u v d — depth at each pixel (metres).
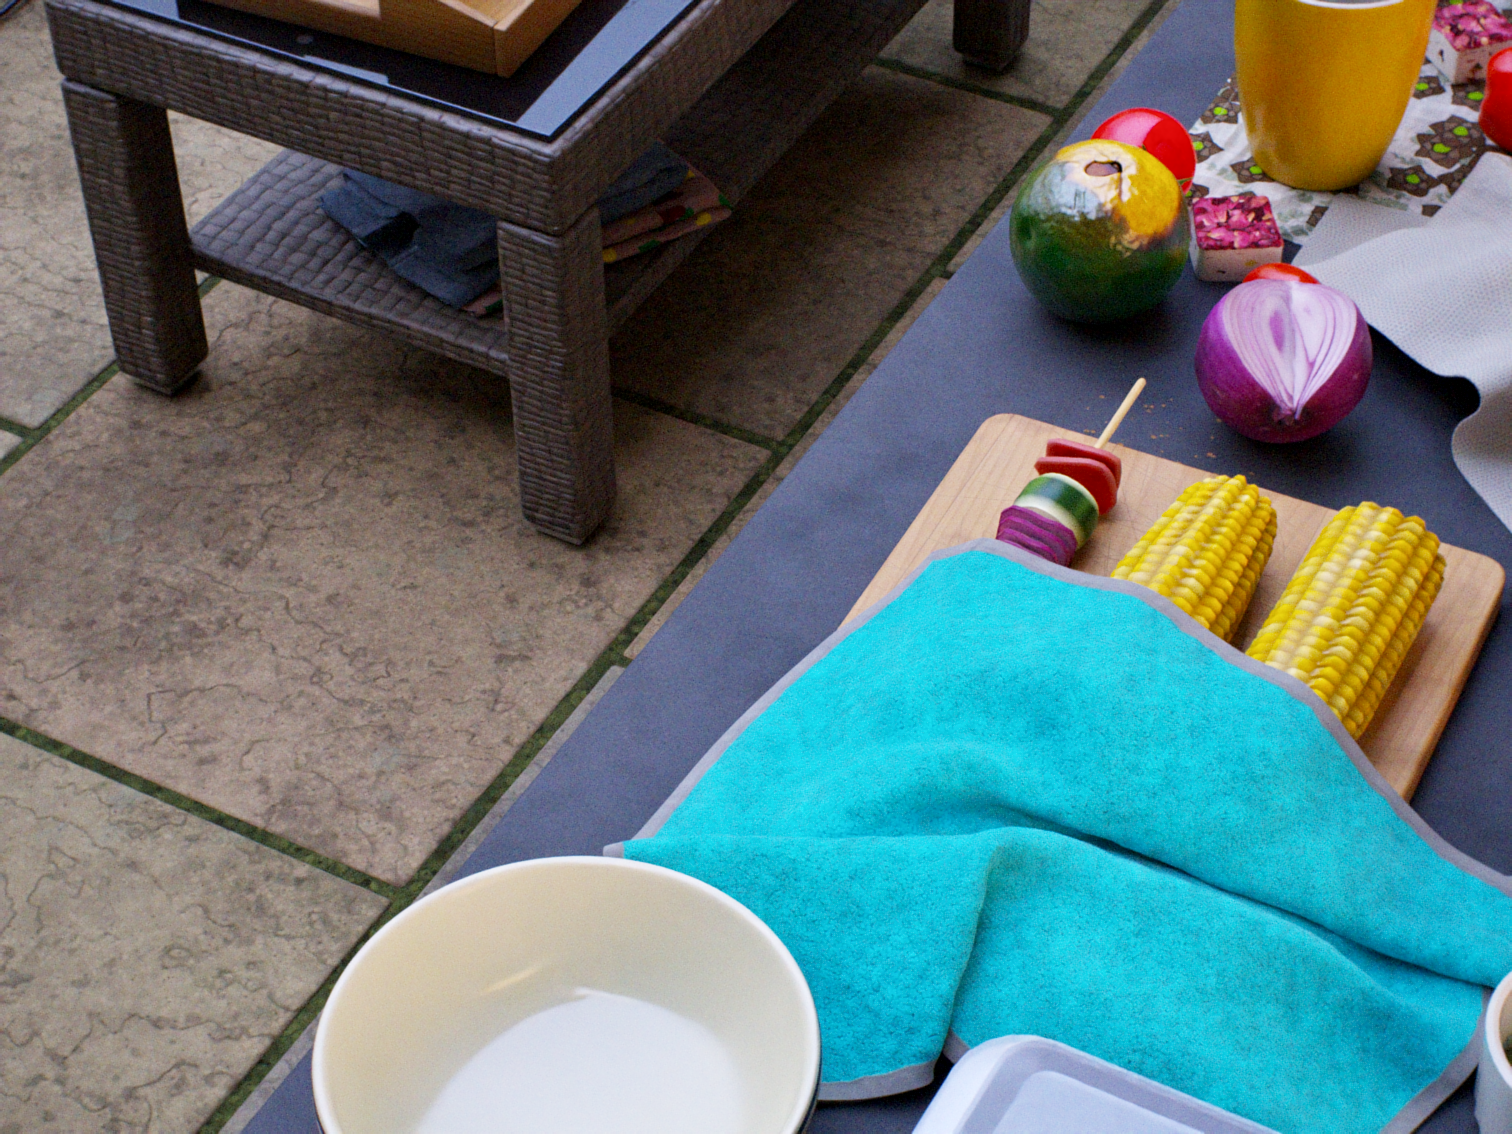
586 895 0.985
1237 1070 0.960
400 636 2.458
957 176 2.940
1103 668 1.037
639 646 2.445
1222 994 0.976
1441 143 1.386
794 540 1.186
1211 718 1.028
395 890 2.254
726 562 1.177
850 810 1.027
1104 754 1.021
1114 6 3.168
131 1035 2.149
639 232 2.599
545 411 2.433
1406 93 1.322
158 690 2.414
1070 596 1.080
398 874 2.263
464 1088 0.971
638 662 1.136
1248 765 1.014
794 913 1.006
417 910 0.965
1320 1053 0.975
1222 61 1.442
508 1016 0.989
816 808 1.034
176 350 2.658
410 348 2.743
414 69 2.322
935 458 1.223
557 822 1.074
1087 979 0.979
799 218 2.890
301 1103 0.982
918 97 3.044
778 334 2.754
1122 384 1.257
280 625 2.469
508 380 2.706
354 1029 0.946
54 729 2.383
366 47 2.346
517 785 2.330
